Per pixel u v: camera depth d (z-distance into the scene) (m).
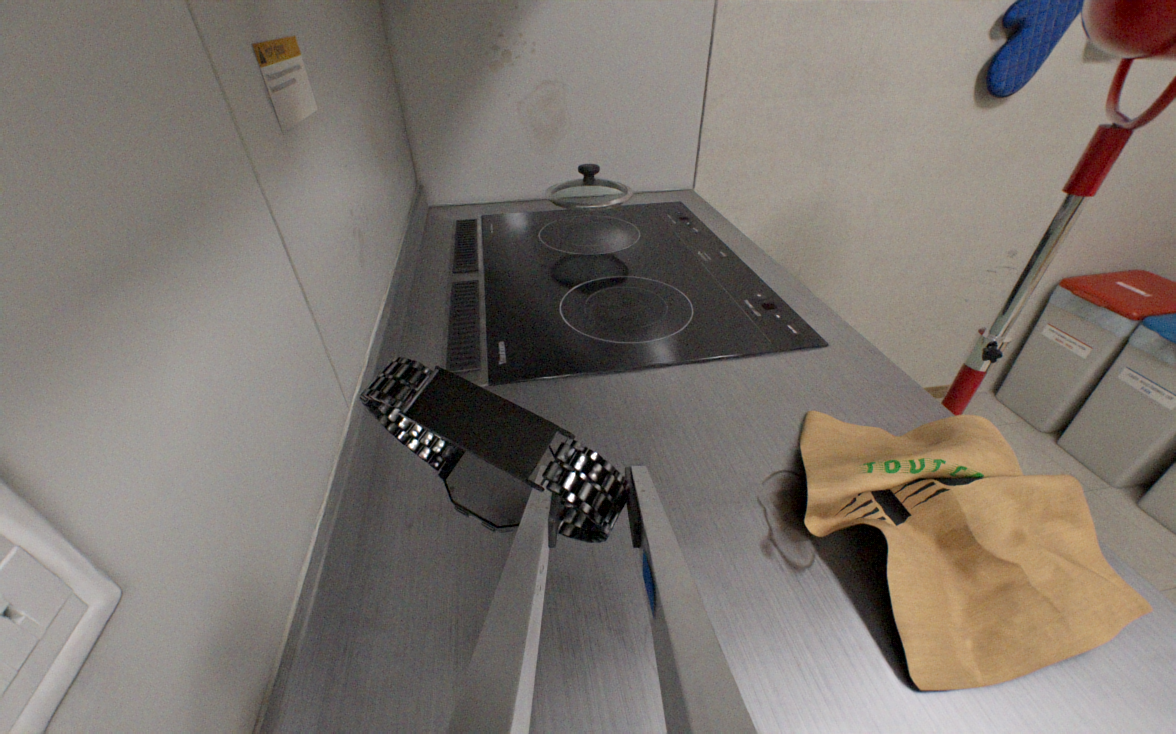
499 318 0.719
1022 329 1.739
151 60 0.255
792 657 0.351
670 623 0.086
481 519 0.162
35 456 0.171
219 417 0.277
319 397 0.419
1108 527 1.415
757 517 0.445
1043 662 0.333
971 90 1.195
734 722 0.067
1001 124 1.262
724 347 0.654
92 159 0.210
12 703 0.148
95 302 0.203
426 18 0.921
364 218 0.625
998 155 1.313
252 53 0.370
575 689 0.335
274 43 0.411
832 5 1.033
